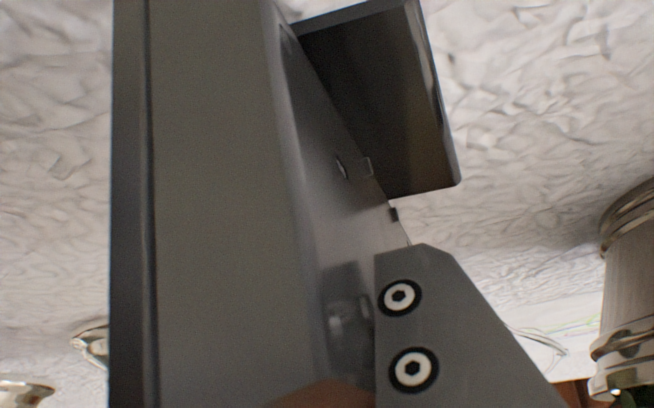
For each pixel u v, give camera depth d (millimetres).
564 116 184
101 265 275
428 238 277
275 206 73
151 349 61
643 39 151
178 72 81
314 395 68
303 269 70
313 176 87
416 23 132
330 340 69
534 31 145
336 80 149
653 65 162
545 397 74
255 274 68
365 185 139
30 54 137
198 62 83
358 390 77
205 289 66
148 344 61
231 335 64
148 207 69
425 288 97
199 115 78
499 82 164
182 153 75
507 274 347
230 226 71
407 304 95
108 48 138
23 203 209
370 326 94
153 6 87
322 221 84
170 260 68
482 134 190
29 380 519
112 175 73
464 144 195
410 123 171
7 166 184
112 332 63
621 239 246
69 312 346
